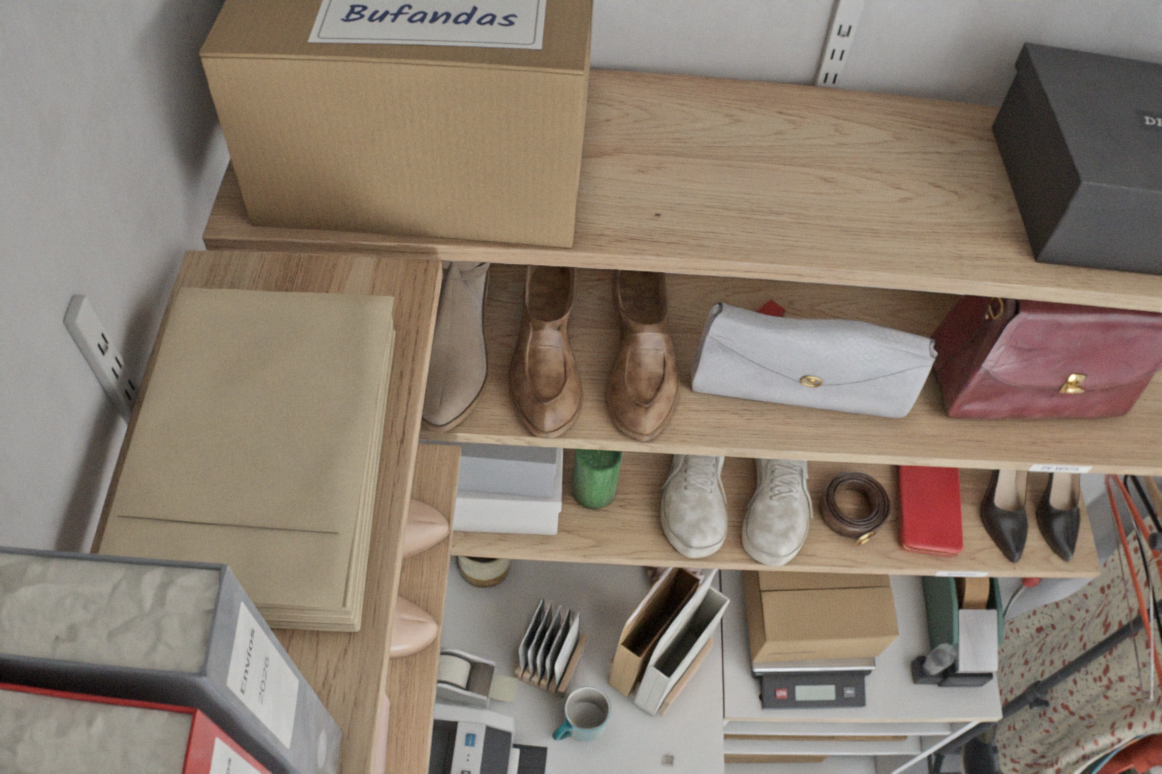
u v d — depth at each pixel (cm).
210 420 70.4
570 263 88.2
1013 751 206.3
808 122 98.1
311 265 85.3
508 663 179.5
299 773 52.0
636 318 122.3
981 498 150.5
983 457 115.1
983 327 110.3
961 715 175.4
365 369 73.3
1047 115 85.4
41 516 64.8
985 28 94.7
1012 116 93.9
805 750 208.3
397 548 71.0
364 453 69.6
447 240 87.3
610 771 169.0
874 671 180.2
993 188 94.2
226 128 77.5
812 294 128.1
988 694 177.7
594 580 189.2
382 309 76.5
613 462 139.4
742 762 236.9
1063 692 187.5
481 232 86.4
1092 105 85.1
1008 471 147.5
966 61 98.6
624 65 102.7
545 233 85.8
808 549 145.0
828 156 95.4
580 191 91.2
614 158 93.9
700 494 143.1
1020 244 90.1
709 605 168.5
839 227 90.0
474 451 127.2
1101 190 79.5
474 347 115.3
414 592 103.7
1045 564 144.3
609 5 96.2
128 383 76.0
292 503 67.0
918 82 101.6
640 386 114.2
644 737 172.6
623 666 163.7
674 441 115.1
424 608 102.8
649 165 93.5
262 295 77.1
